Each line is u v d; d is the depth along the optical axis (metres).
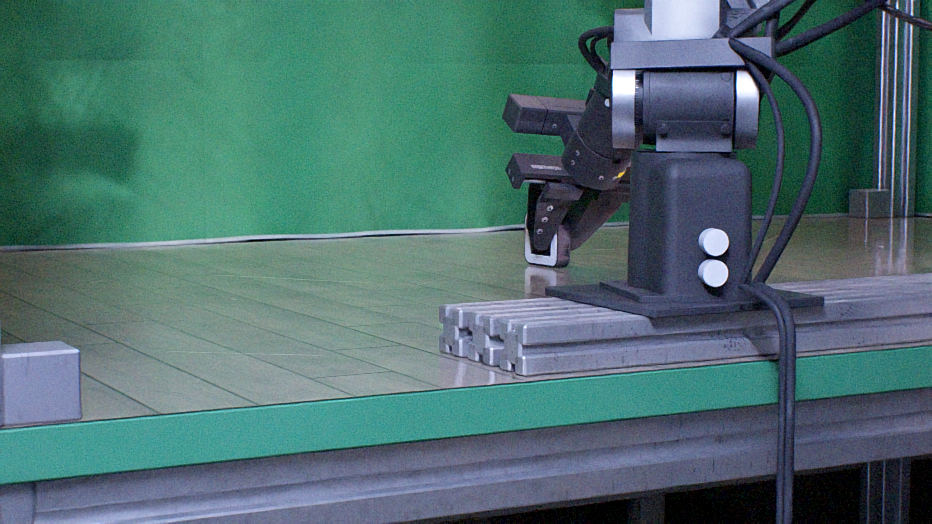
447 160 1.994
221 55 1.872
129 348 1.117
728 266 1.072
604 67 1.537
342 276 1.543
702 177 1.064
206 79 1.861
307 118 1.921
